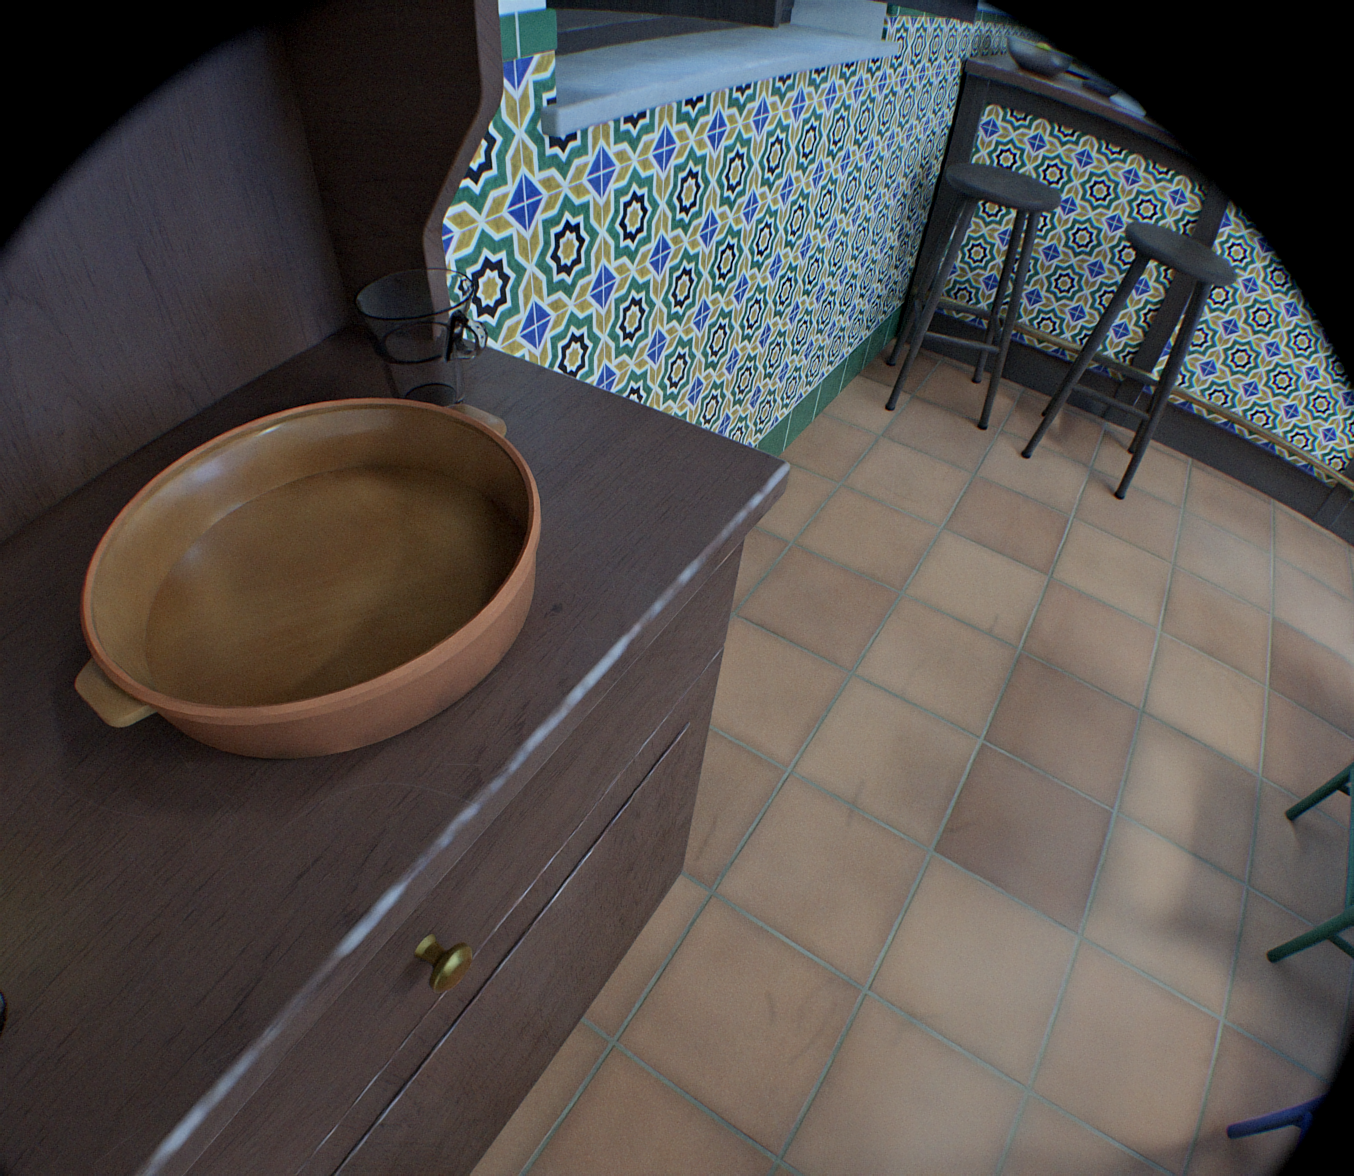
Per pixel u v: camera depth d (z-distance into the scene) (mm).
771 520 1773
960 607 1608
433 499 452
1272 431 1793
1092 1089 1008
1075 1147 960
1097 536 1780
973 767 1354
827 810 1295
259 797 332
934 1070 1033
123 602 368
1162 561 1733
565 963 718
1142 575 1697
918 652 1524
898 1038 1062
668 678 558
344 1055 382
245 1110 315
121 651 341
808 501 1821
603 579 422
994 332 1951
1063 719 1425
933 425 2056
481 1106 714
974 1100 1006
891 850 1250
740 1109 1003
